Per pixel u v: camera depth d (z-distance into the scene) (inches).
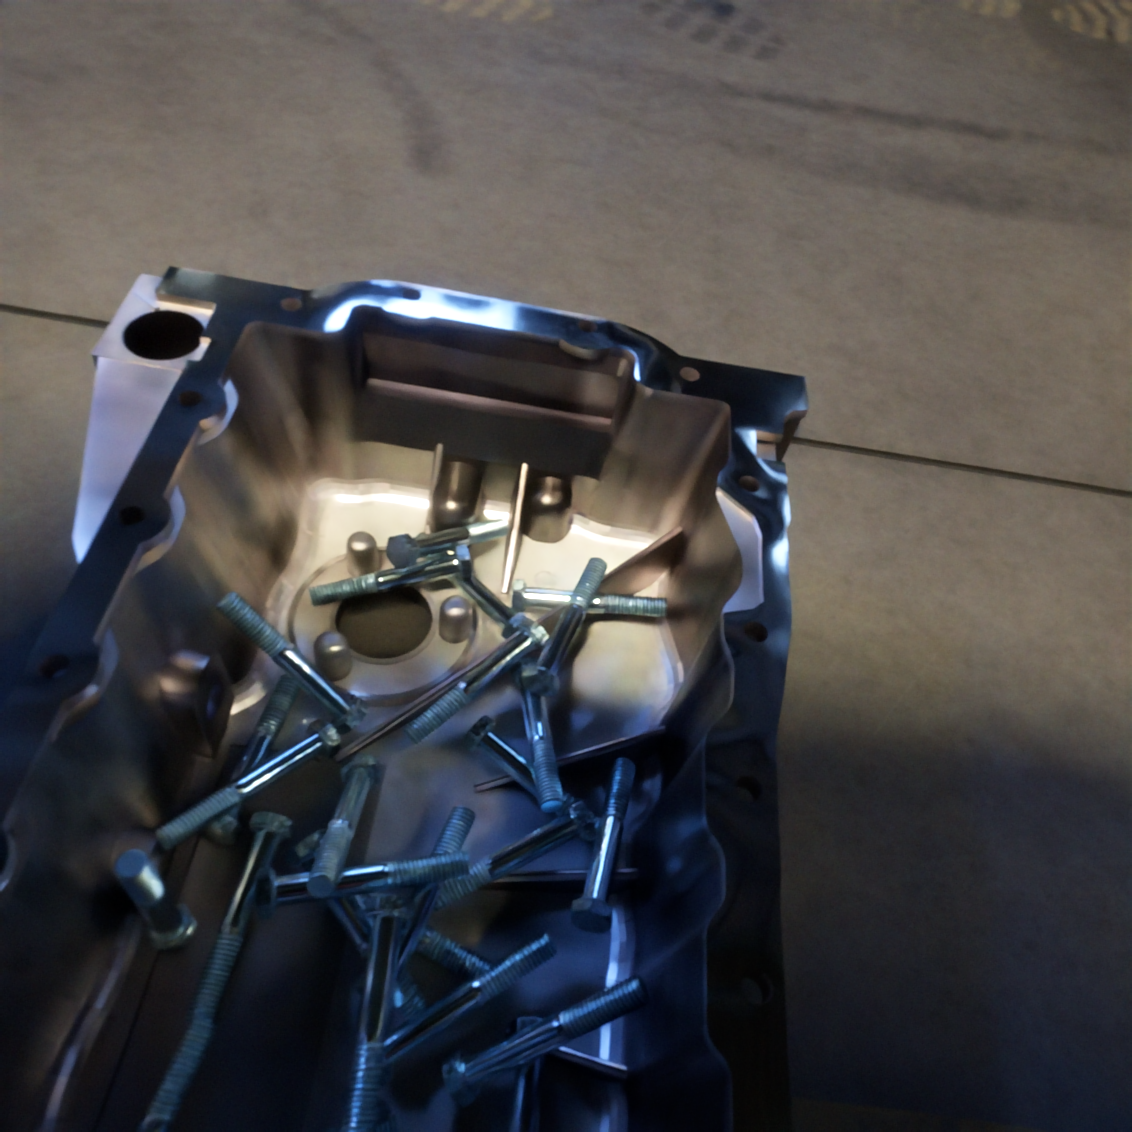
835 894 14.21
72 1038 11.26
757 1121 8.68
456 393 16.16
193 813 12.19
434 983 12.37
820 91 30.94
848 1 36.01
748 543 13.17
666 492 16.54
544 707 14.32
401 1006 11.77
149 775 12.06
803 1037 12.90
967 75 33.44
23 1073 10.40
